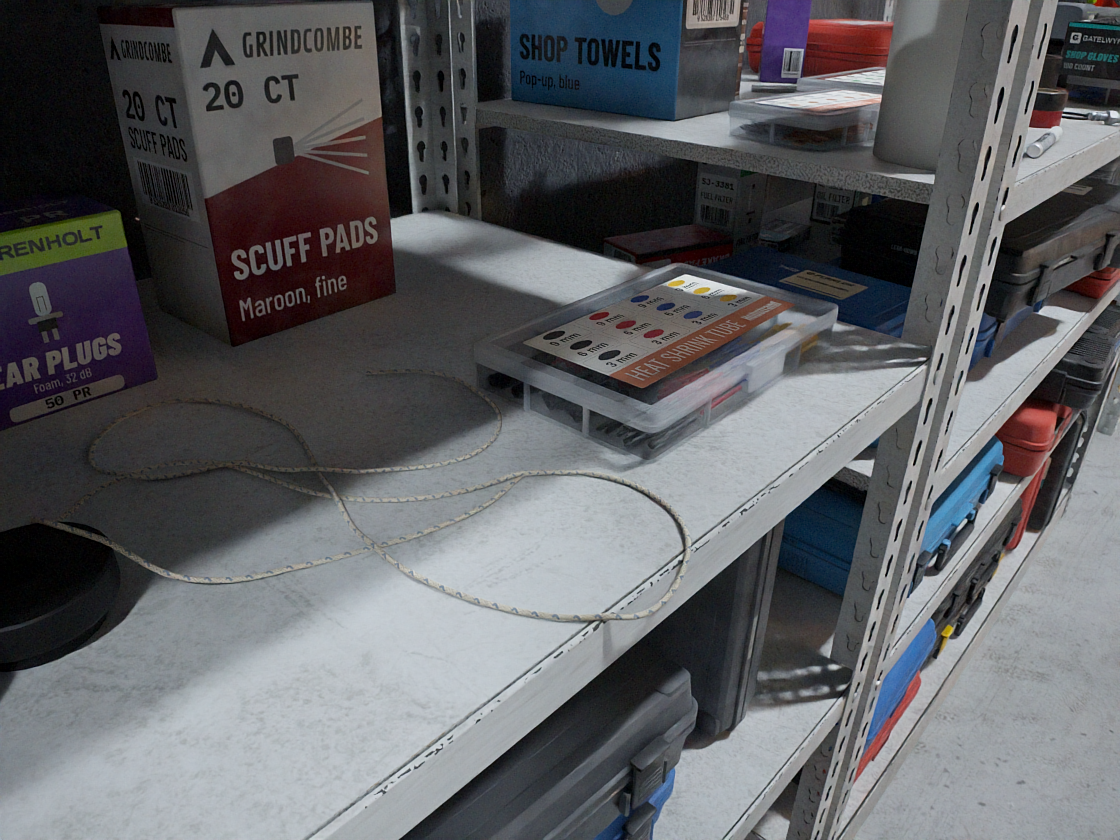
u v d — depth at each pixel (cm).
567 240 129.4
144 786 28.5
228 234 58.8
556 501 44.7
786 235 136.5
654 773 53.9
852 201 147.1
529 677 33.5
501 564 39.9
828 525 92.8
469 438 50.5
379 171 67.0
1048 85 104.0
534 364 55.7
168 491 45.0
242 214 59.1
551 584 38.6
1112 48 103.5
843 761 89.7
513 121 90.5
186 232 60.3
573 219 128.8
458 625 36.1
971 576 128.7
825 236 145.0
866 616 77.0
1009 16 49.4
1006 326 101.0
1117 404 209.7
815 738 73.9
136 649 34.4
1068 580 161.3
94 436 50.1
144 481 45.8
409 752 30.1
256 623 36.0
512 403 54.6
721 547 43.3
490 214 115.5
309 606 37.0
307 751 30.1
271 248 61.8
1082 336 121.2
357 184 65.8
